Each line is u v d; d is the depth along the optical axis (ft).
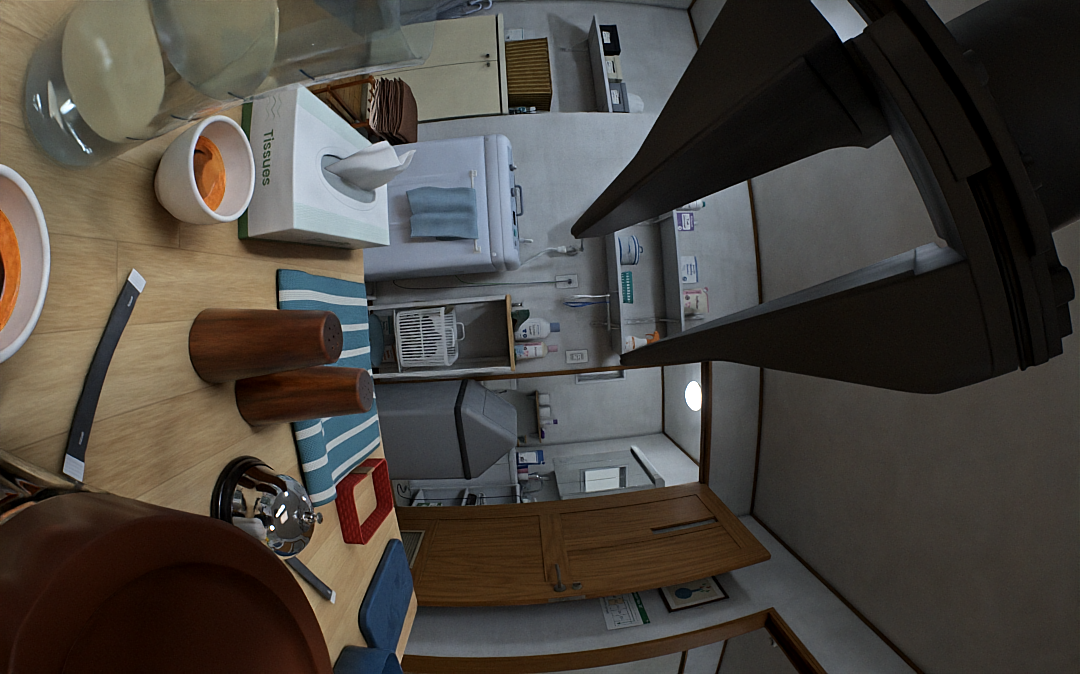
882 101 0.195
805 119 0.238
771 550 6.502
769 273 7.324
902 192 3.682
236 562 0.176
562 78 8.276
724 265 7.636
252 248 0.873
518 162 7.352
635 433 14.489
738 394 7.821
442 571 5.688
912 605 2.996
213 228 0.711
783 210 6.561
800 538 6.093
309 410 0.807
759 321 0.228
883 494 4.158
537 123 7.313
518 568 5.759
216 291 0.728
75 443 0.303
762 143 0.262
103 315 0.403
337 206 1.053
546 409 13.893
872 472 4.465
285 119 0.775
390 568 1.462
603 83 7.464
